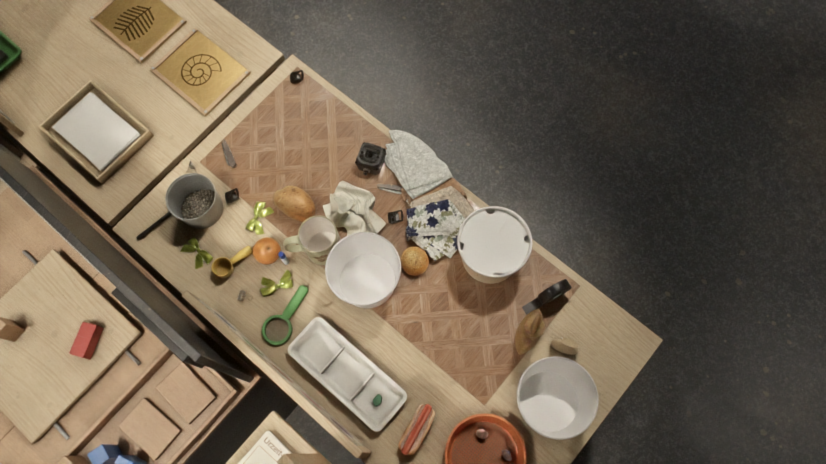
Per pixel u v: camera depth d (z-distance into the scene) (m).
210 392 1.694
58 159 1.944
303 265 1.776
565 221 2.565
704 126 2.674
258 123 1.907
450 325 1.717
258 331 1.725
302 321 1.730
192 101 1.982
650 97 2.719
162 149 1.946
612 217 2.566
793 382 2.362
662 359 2.397
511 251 1.650
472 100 2.734
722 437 2.311
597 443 2.314
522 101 2.727
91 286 1.773
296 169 1.861
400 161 1.844
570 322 1.713
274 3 2.902
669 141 2.657
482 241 1.659
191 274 1.776
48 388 1.693
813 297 2.453
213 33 2.064
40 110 1.995
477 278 1.724
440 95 2.745
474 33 2.832
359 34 2.843
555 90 2.739
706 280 2.481
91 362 1.710
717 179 2.603
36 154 1.951
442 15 2.863
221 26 2.071
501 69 2.775
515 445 1.621
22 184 1.468
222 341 1.751
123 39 2.059
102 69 2.034
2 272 1.822
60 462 1.584
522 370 1.679
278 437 1.494
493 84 2.755
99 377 1.728
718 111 2.693
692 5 2.849
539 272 1.754
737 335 2.417
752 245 2.518
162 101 1.995
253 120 1.911
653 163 2.630
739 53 2.772
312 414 1.435
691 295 2.466
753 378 2.369
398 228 1.800
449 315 1.725
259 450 1.465
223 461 2.029
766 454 2.291
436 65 2.788
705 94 2.718
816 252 2.504
